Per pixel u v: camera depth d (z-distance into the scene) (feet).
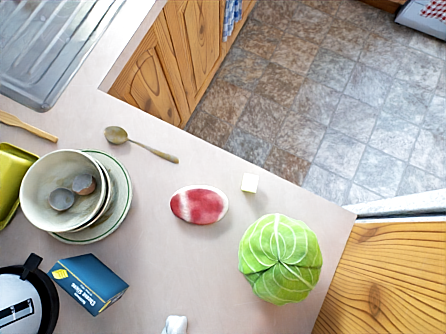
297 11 5.477
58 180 1.574
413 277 1.035
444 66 5.194
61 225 1.458
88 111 1.863
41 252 1.656
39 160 1.449
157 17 2.289
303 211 1.711
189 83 3.770
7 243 1.668
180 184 1.749
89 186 1.486
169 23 2.517
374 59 5.232
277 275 1.243
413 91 5.080
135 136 1.822
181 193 1.675
